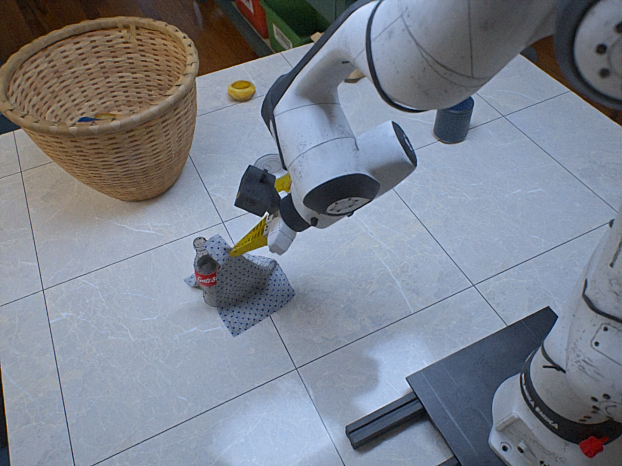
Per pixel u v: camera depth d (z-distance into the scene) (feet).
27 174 4.009
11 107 3.008
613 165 3.830
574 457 2.182
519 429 2.359
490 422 2.573
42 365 2.990
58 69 3.649
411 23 1.312
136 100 3.999
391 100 1.532
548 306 2.972
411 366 2.898
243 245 2.756
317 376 2.882
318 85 1.968
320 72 1.875
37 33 10.395
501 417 2.465
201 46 9.890
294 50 4.968
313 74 1.899
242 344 3.023
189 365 2.953
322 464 2.590
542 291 3.174
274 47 8.392
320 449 2.636
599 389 1.505
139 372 2.938
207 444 2.673
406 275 3.285
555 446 2.217
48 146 3.104
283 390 2.838
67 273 3.397
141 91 3.963
